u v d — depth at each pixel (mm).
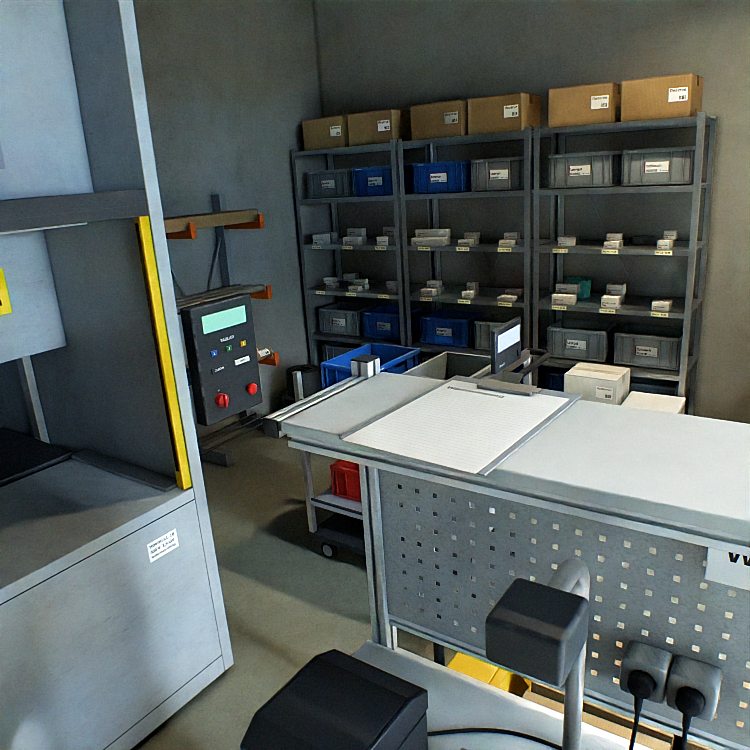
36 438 2759
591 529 1006
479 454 812
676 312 3872
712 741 994
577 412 937
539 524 1058
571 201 4519
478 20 4524
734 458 761
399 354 3189
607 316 4602
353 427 936
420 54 4845
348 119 4889
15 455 2589
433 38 4751
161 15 4090
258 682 2464
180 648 2272
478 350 4802
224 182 4707
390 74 5034
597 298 4409
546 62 4345
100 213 1826
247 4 4667
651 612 986
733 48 3713
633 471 748
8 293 2256
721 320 4176
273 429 990
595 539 1007
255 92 4844
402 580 1275
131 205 1906
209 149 4555
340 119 4944
